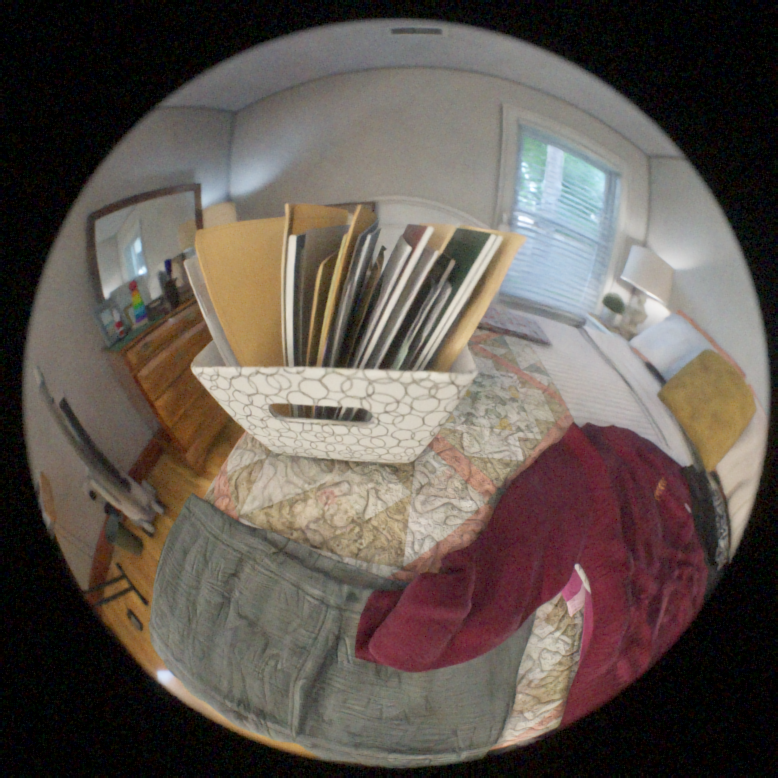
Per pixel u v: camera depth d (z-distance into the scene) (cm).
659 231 52.8
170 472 92.4
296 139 79.4
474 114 59.1
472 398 44.8
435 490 29.8
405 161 91.9
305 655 11.2
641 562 12.8
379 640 12.0
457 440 36.7
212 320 18.4
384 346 20.8
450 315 18.5
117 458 61.1
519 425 39.6
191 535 18.3
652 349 64.0
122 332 49.8
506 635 12.4
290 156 89.0
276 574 18.1
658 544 14.0
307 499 27.3
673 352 49.9
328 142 83.4
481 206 104.3
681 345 46.1
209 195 87.1
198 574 14.6
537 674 7.8
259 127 65.2
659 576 9.4
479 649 11.7
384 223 116.8
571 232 98.7
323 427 23.6
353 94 54.1
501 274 16.4
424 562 22.2
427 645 11.4
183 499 82.9
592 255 102.1
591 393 50.7
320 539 23.5
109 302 42.0
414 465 32.9
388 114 67.5
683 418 34.2
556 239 105.1
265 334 26.2
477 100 49.5
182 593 11.3
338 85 46.2
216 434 111.3
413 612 13.0
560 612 14.3
